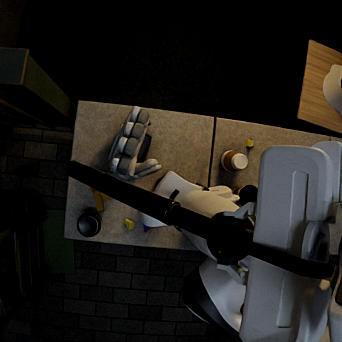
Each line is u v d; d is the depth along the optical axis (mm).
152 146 909
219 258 320
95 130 888
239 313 438
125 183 444
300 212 260
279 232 268
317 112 966
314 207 249
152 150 909
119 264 1706
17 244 1182
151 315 1729
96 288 1689
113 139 895
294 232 260
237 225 326
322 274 231
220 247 389
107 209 893
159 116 911
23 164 1638
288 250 260
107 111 892
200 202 450
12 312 1078
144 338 1724
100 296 1692
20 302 1177
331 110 973
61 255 1660
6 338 1617
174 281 1746
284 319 244
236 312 432
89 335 1683
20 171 1636
